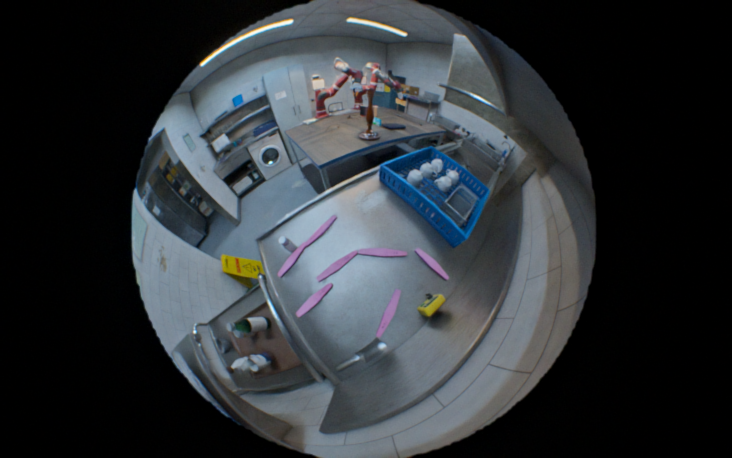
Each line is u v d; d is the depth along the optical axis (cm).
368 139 89.0
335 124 115.4
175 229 67.3
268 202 179.1
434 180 66.5
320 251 48.2
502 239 31.9
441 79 116.4
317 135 100.6
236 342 30.2
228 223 161.3
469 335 15.4
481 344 11.9
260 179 193.7
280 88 98.0
